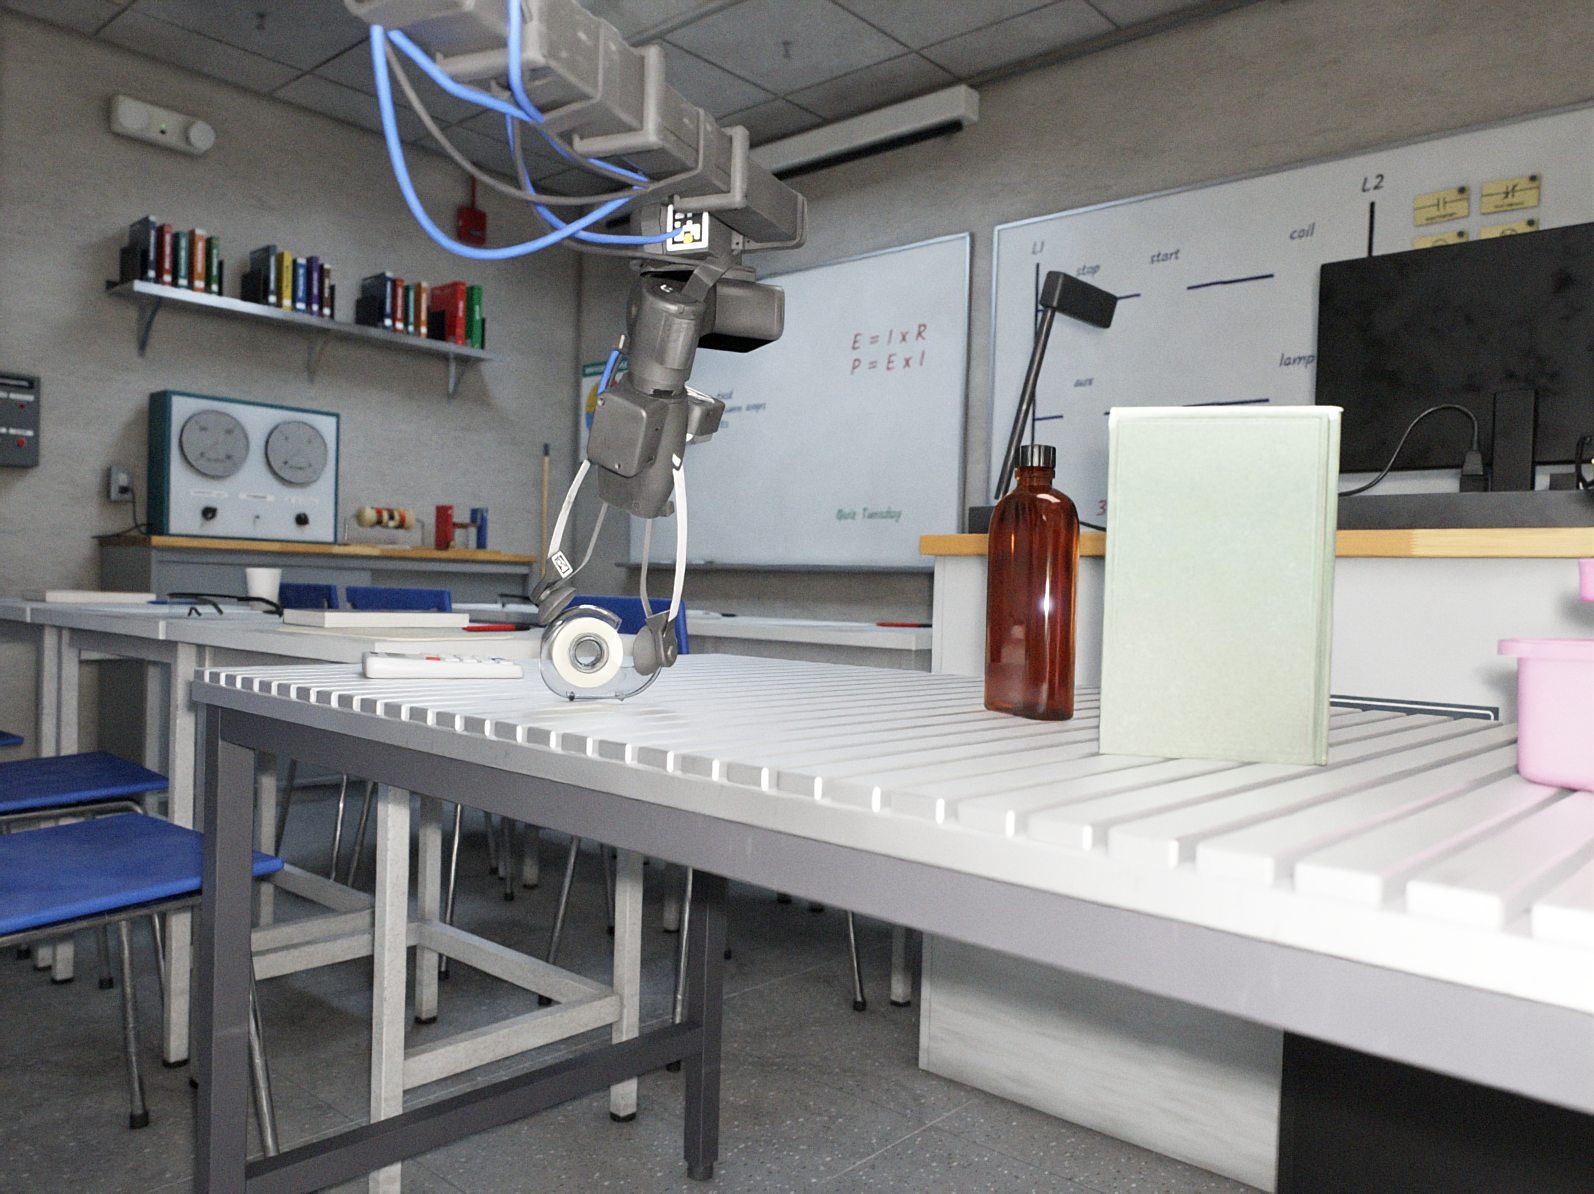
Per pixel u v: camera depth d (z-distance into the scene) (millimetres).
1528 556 1428
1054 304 1935
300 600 3152
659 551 5256
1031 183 4032
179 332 4321
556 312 5570
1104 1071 1812
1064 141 3949
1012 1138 1788
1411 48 3245
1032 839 511
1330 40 3387
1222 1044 1691
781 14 3761
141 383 4232
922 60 4057
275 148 4559
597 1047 2091
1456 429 1675
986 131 4152
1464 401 1668
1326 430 690
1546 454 1602
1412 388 1713
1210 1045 1702
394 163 542
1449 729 925
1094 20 3740
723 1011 2287
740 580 4940
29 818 1889
